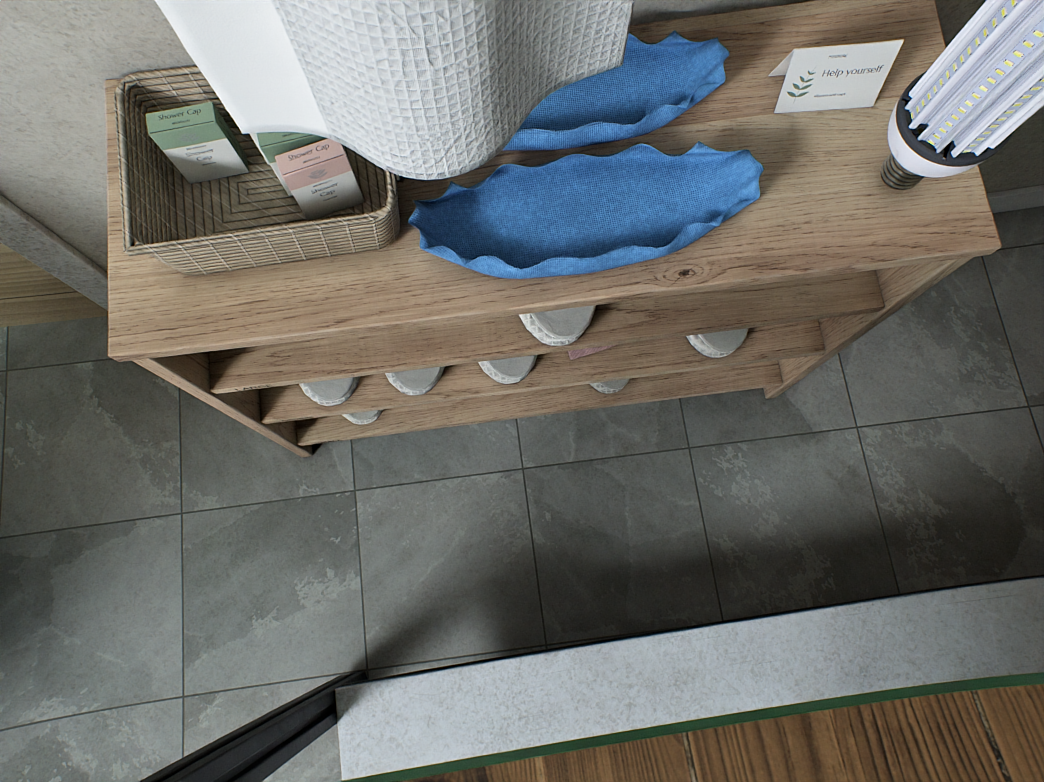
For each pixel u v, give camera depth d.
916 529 1.313
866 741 0.397
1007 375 1.379
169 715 1.244
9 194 1.009
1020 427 1.356
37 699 1.253
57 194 1.018
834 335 1.068
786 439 1.352
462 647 1.267
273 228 0.666
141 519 1.322
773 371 1.279
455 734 1.018
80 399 1.375
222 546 1.310
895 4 0.816
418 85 0.473
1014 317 1.406
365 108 0.505
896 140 0.675
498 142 0.555
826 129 0.781
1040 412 1.362
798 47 0.805
